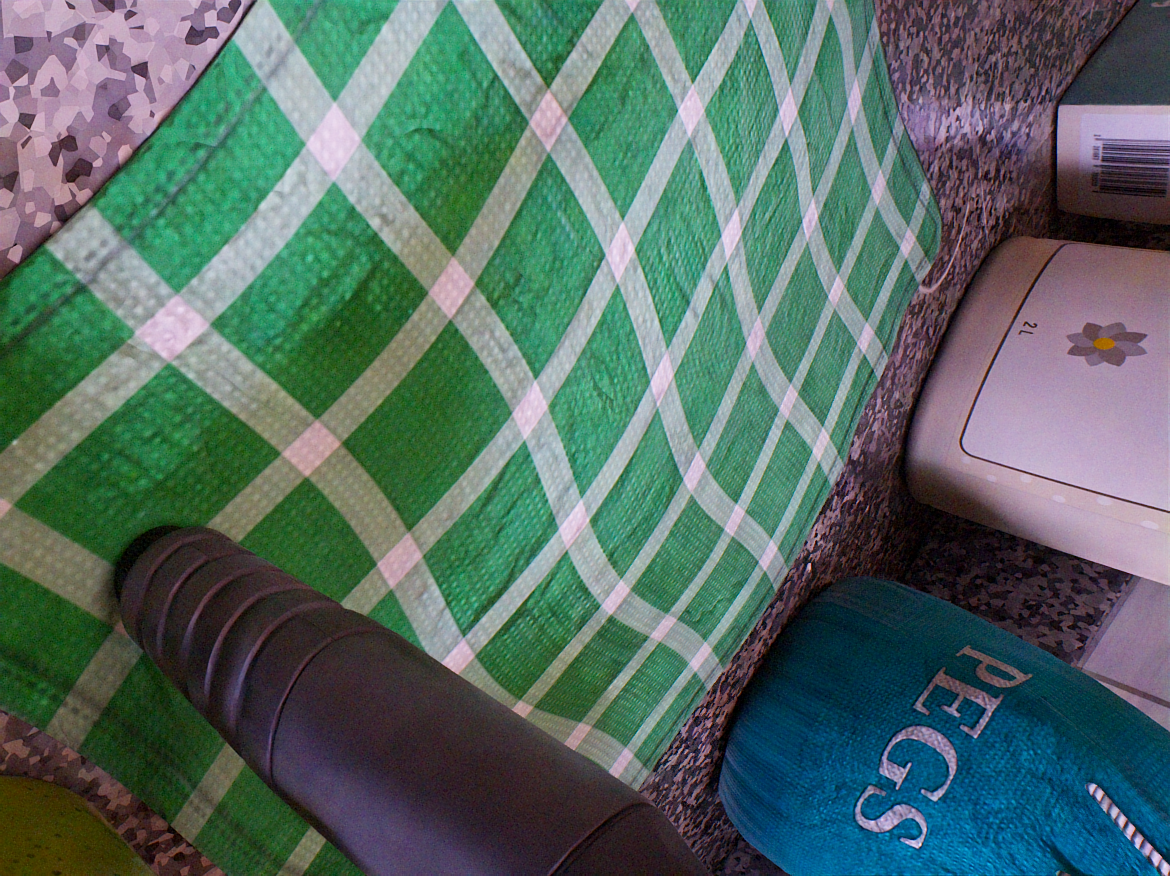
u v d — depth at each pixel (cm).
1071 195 41.3
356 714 13.2
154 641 17.1
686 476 28.0
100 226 17.2
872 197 31.0
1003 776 27.6
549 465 24.3
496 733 12.1
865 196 30.7
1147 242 44.7
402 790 12.0
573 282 23.1
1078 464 32.4
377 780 12.4
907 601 33.9
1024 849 26.8
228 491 19.7
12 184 16.5
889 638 31.9
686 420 27.2
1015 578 39.6
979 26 33.5
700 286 25.9
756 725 33.7
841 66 27.7
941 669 30.2
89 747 19.7
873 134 30.1
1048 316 35.1
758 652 35.0
